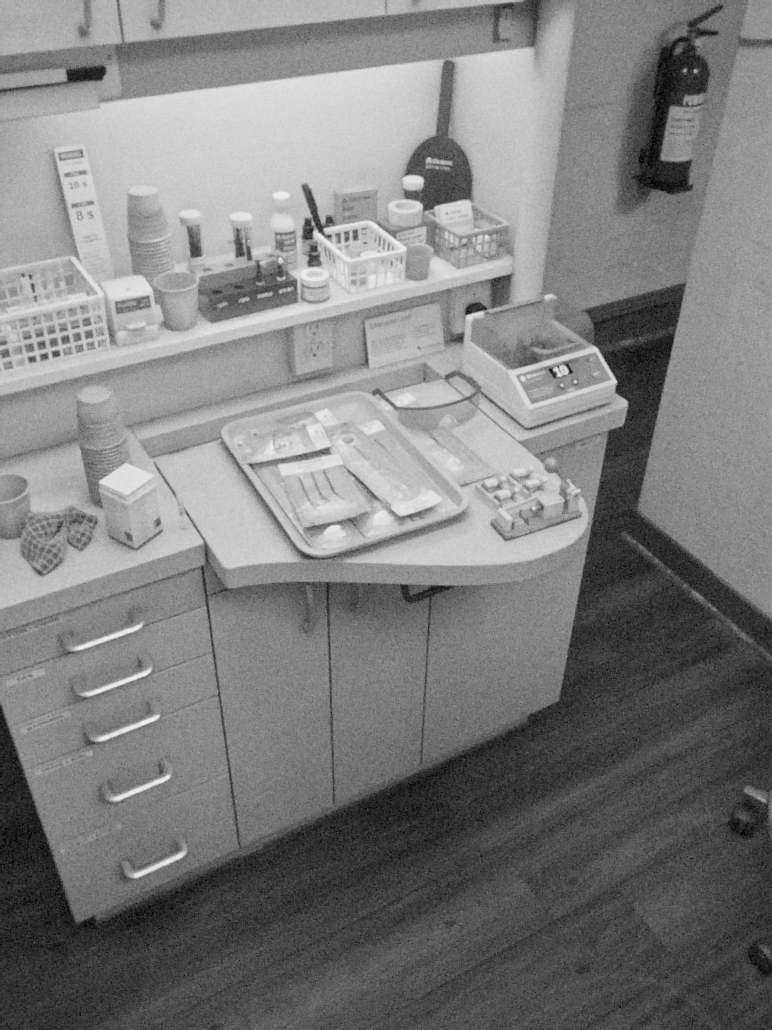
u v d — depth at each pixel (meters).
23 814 1.980
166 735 1.524
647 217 3.317
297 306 1.512
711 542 2.424
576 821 1.987
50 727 1.394
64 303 1.320
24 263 1.503
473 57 1.610
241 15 1.165
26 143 1.411
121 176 1.504
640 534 2.647
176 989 1.707
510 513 1.374
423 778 2.064
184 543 1.312
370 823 1.976
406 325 1.690
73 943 1.769
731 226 2.079
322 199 1.697
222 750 1.612
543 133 1.500
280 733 1.664
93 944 1.769
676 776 2.078
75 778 1.476
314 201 1.562
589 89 2.909
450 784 2.053
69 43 1.090
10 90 1.148
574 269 3.280
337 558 1.292
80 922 1.801
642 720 2.197
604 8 2.781
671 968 1.750
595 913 1.831
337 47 1.315
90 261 1.506
